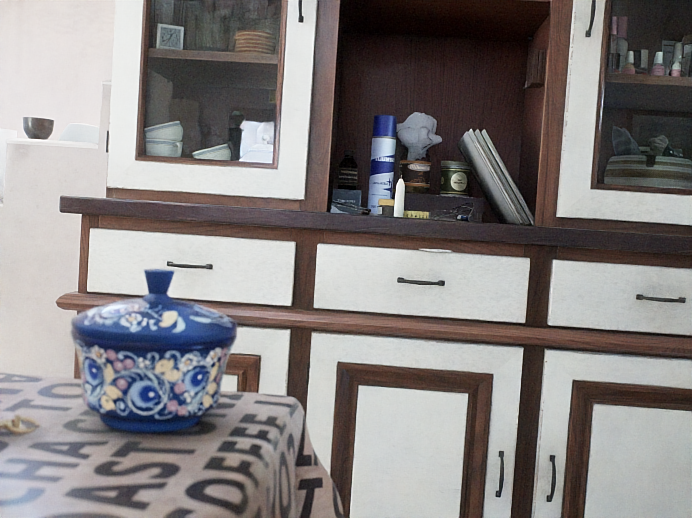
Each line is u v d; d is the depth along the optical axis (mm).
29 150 2155
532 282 1639
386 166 1821
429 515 1657
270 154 1871
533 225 1678
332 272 1643
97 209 1638
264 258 1651
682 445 1617
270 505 372
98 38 2907
